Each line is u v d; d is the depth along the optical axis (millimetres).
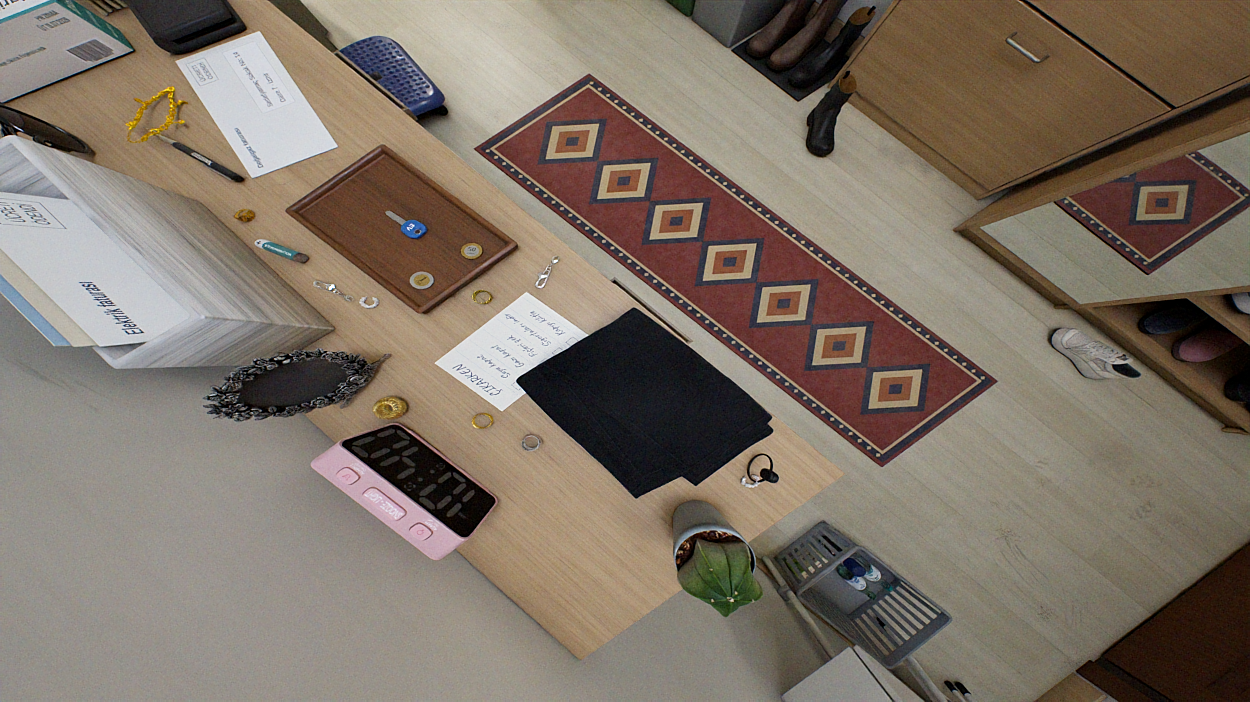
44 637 131
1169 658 960
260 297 267
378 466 241
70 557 152
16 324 212
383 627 213
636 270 1121
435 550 230
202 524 193
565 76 1176
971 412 1094
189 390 253
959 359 1100
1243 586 993
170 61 329
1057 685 1033
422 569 263
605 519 298
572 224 1133
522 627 281
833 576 1055
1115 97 767
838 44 1057
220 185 320
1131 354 1106
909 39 924
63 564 149
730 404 294
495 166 1153
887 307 1112
